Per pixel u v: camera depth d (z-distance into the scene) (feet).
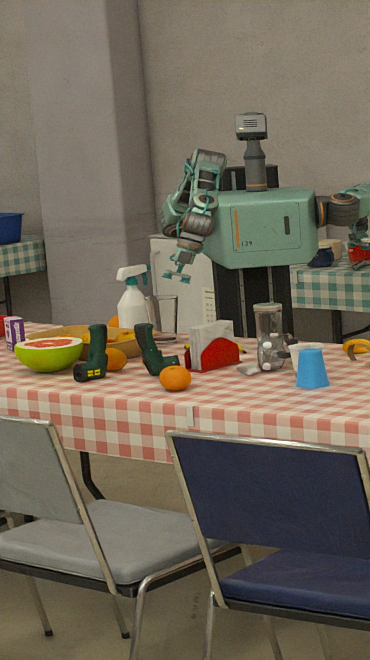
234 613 12.754
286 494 8.911
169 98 21.957
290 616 9.540
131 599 13.234
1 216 23.155
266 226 15.552
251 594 9.666
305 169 20.950
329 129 20.598
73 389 12.074
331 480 8.674
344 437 10.560
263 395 11.495
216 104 21.529
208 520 9.362
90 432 11.860
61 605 13.163
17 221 22.808
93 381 12.346
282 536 9.111
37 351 12.543
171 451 9.205
